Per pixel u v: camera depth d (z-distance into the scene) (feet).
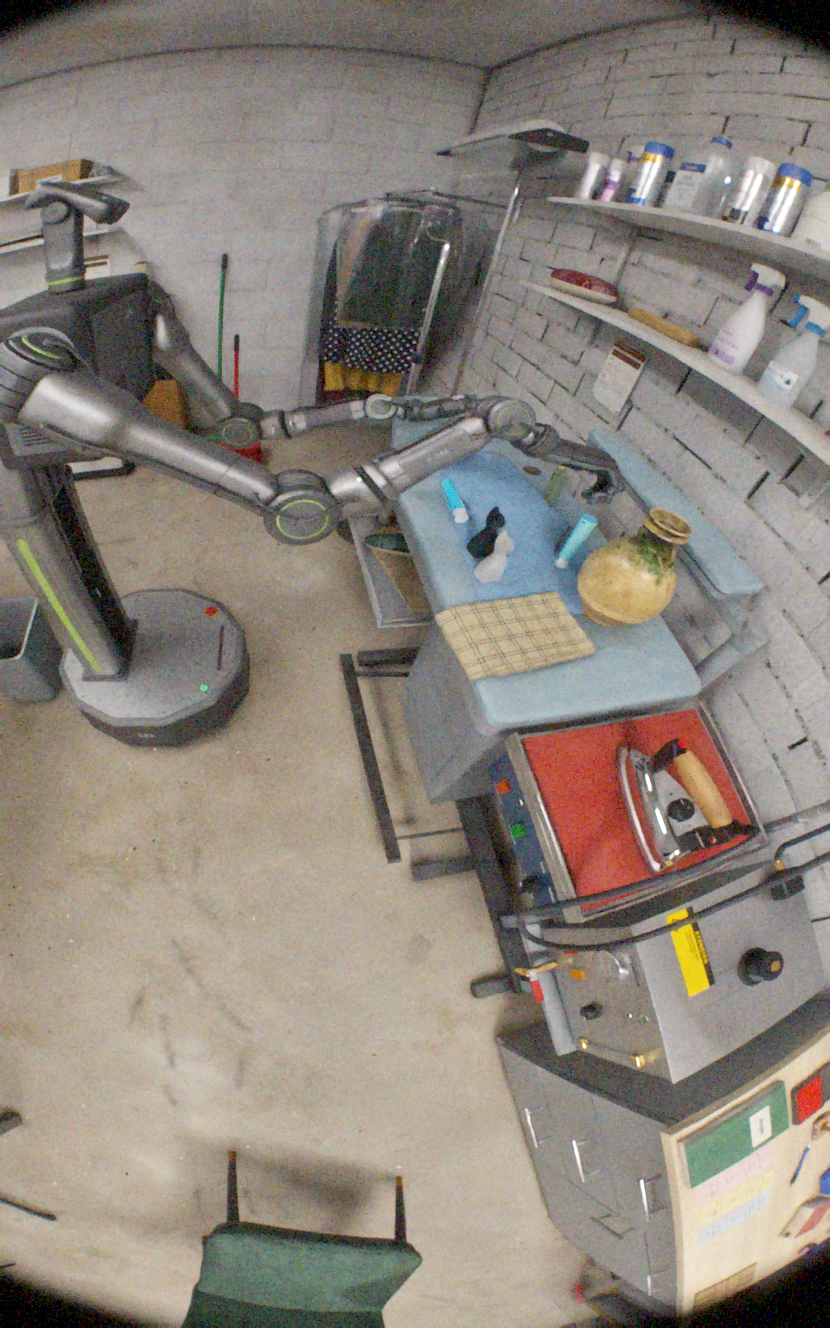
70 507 3.010
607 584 2.353
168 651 4.627
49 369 1.286
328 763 5.051
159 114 2.522
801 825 2.373
